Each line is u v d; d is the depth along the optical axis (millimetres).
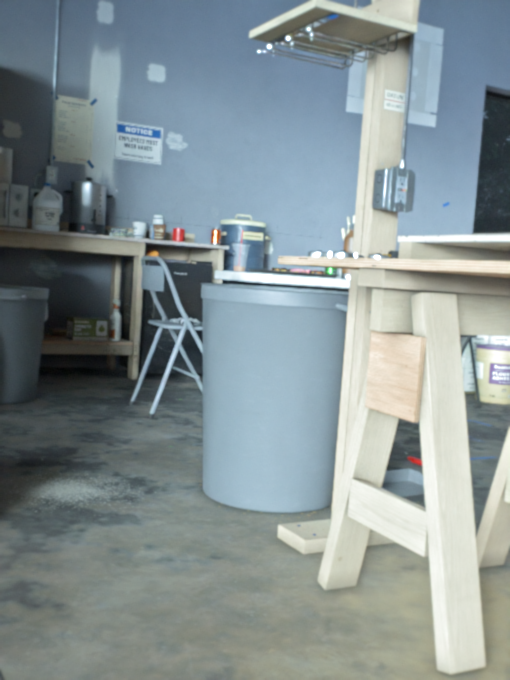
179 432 3587
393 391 1642
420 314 1590
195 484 2731
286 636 1623
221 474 2510
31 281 5367
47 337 5105
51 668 1431
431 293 1597
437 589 1528
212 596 1798
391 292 1602
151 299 5166
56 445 3168
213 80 5830
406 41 2130
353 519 1836
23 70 5196
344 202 6484
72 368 5505
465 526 1556
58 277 5450
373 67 2143
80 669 1435
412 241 1562
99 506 2408
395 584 1945
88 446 3189
